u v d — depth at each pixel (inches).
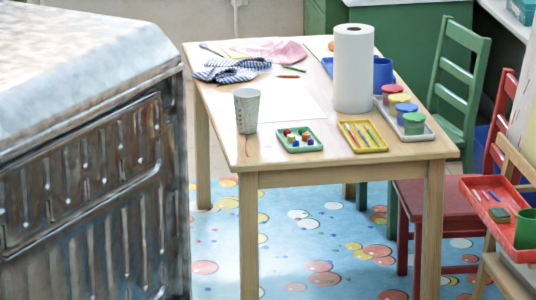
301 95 166.94
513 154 145.56
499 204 146.06
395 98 159.25
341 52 159.10
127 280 135.62
